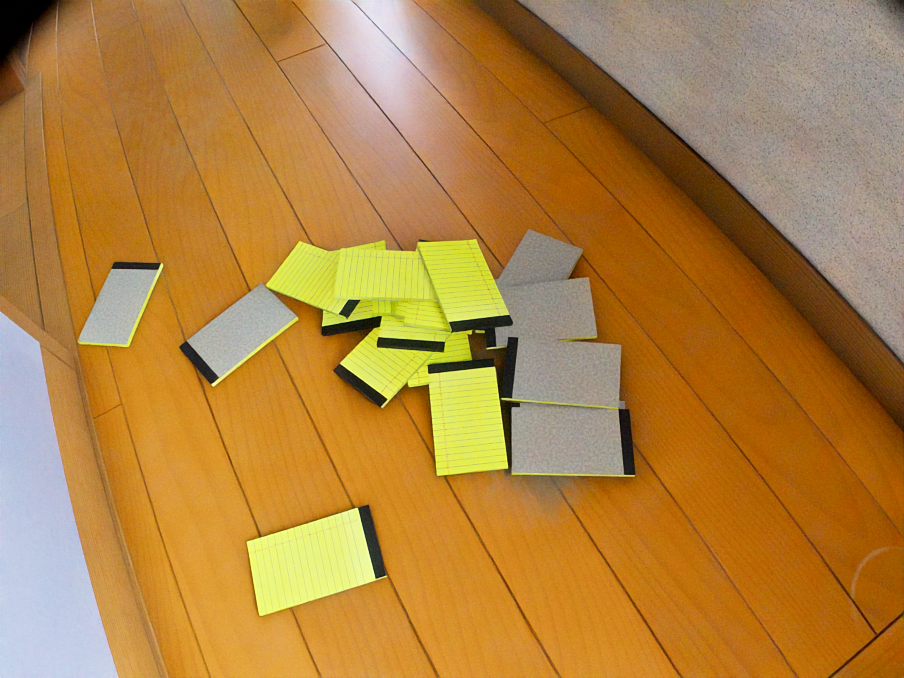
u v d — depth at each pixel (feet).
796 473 1.820
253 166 2.464
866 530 1.734
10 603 1.106
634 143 2.460
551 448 1.835
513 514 1.782
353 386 1.946
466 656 1.612
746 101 1.820
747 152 1.940
